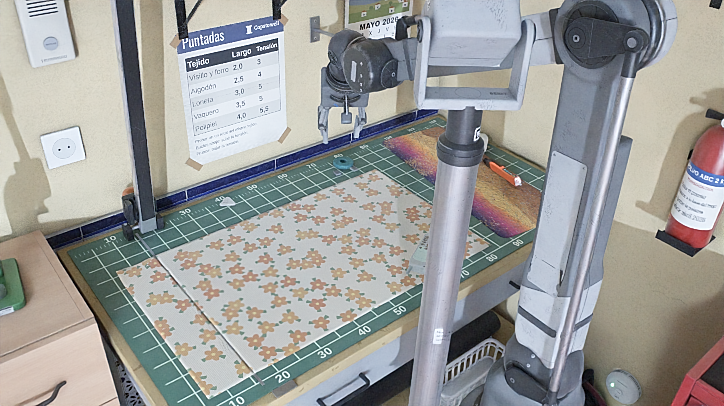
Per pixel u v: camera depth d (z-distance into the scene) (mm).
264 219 1610
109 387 1286
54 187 1433
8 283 1244
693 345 1708
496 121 2005
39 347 1134
